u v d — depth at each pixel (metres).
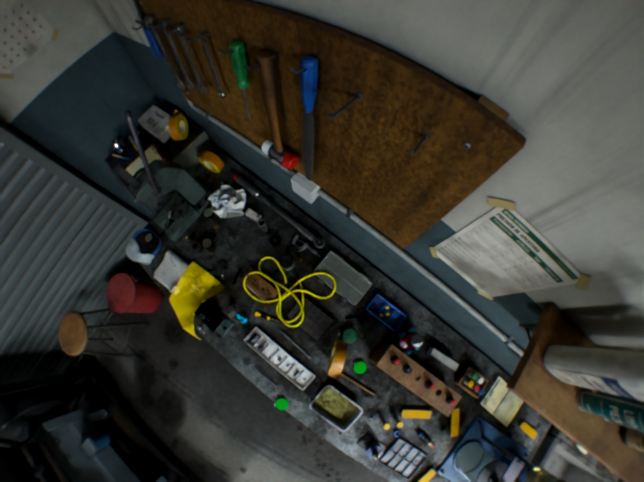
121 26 0.684
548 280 0.353
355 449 0.802
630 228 0.185
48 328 1.294
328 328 0.946
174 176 0.856
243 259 1.026
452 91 0.227
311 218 1.111
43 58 0.614
